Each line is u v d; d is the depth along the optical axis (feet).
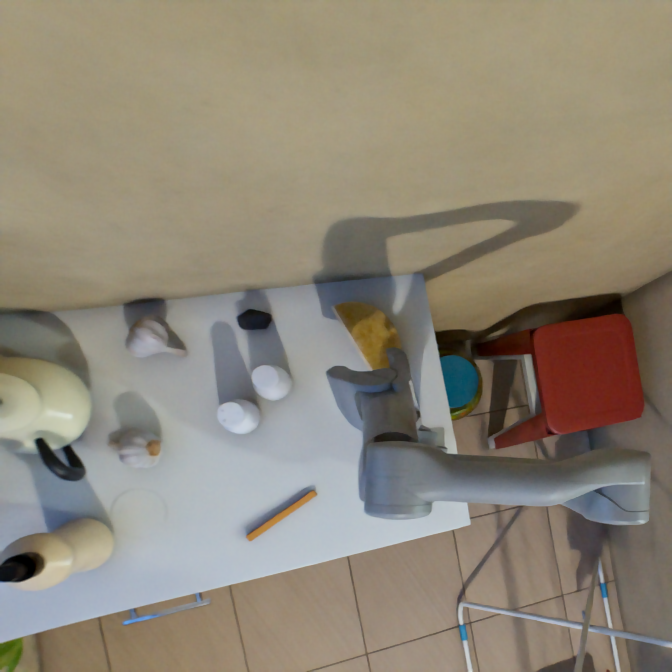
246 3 1.025
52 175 1.476
